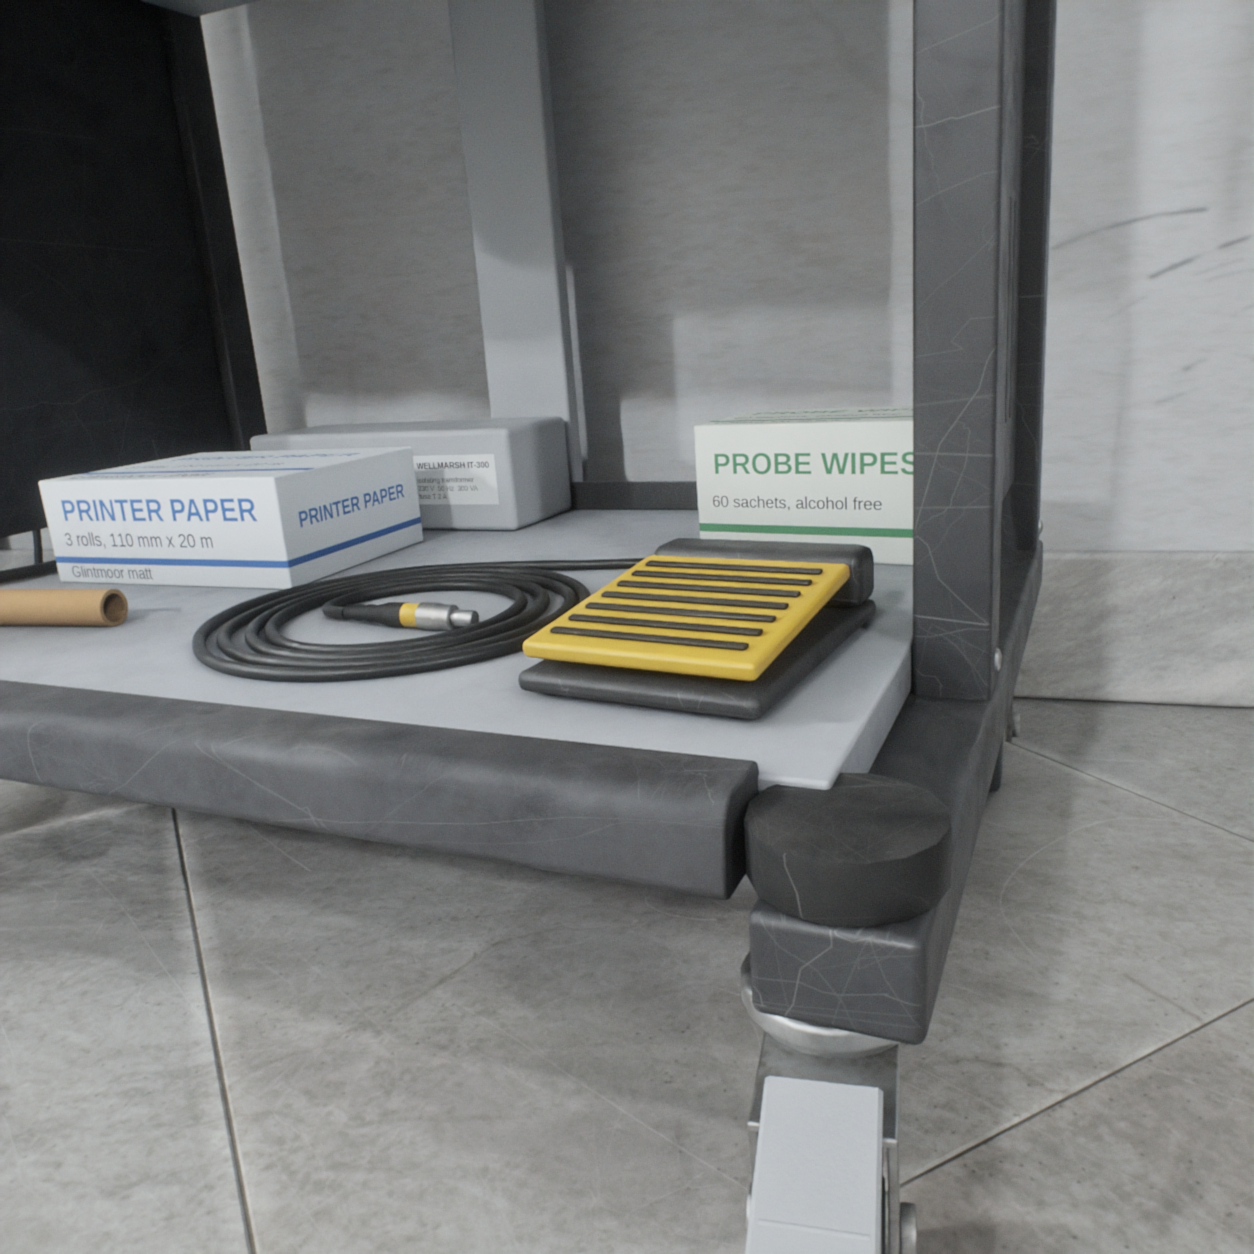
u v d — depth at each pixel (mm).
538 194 642
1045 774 576
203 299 738
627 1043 383
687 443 730
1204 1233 288
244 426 765
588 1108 352
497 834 268
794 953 231
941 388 329
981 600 342
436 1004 414
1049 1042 367
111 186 667
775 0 636
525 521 629
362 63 733
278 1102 366
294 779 294
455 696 338
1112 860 483
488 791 267
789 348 690
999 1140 326
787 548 380
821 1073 244
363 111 742
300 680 362
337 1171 333
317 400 820
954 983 403
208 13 701
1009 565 529
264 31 750
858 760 285
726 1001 403
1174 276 607
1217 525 635
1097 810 531
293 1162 338
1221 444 622
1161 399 626
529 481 631
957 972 410
